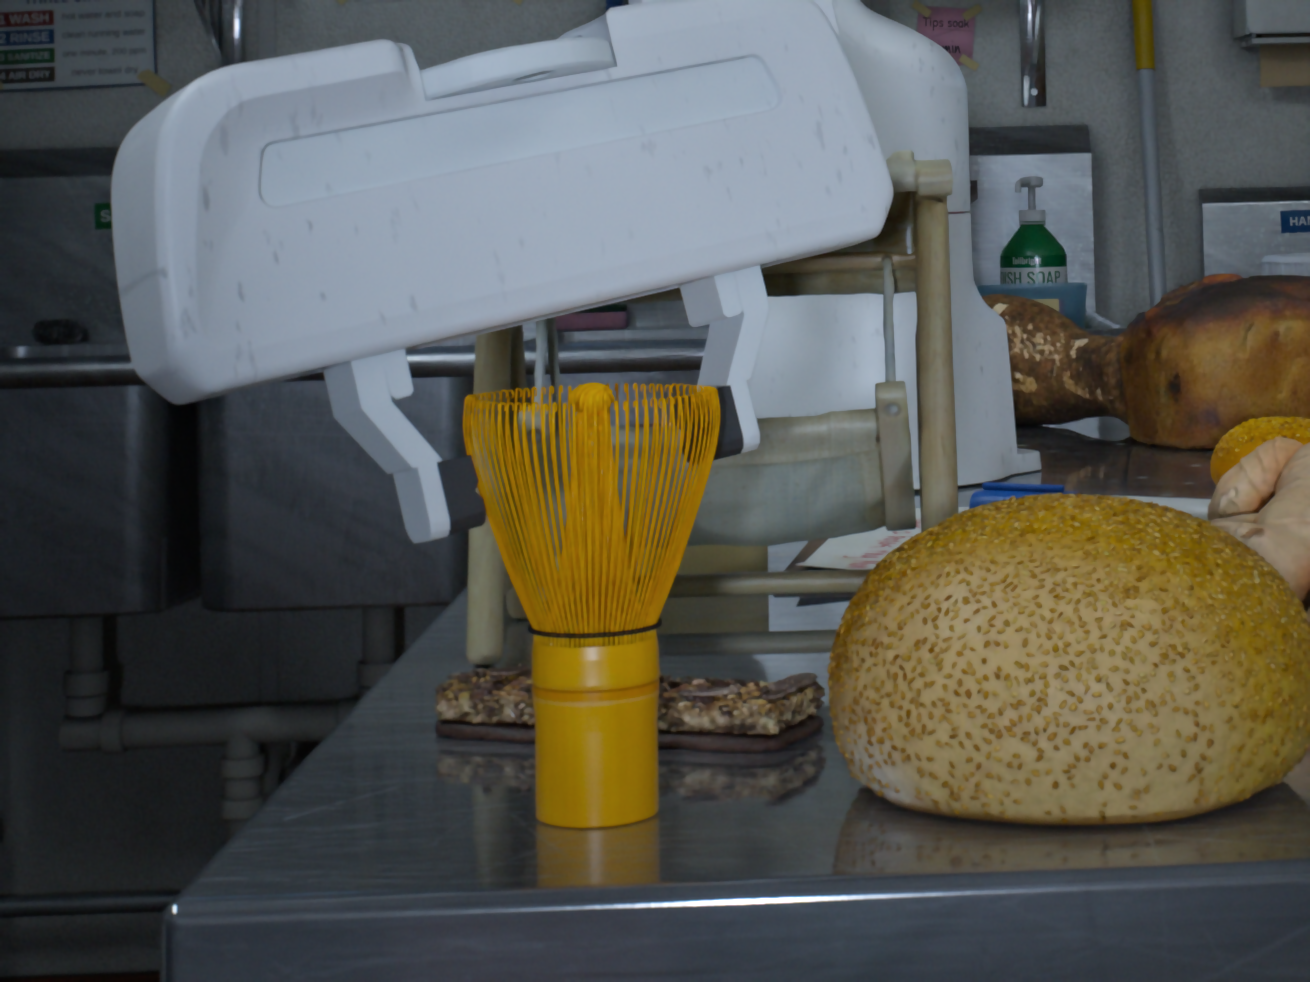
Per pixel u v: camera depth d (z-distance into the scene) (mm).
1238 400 1480
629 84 672
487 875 583
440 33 3390
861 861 588
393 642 3065
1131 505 665
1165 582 627
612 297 655
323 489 2821
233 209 607
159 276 595
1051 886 575
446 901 569
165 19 3374
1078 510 656
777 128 688
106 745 3020
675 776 679
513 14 3397
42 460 2808
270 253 609
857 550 1073
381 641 3051
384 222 626
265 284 607
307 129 621
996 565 636
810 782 668
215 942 565
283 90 611
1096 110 3425
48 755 3297
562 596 636
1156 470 1389
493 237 639
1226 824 614
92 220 3304
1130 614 618
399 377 626
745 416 674
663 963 569
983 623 621
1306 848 590
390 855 604
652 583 631
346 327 615
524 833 622
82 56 3363
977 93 3419
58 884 3285
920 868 580
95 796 3296
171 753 3304
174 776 3302
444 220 634
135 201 610
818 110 696
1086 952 574
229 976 565
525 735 725
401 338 622
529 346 2798
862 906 572
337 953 566
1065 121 3422
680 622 927
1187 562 636
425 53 3388
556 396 932
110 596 2804
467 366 2786
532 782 676
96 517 2808
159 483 2830
